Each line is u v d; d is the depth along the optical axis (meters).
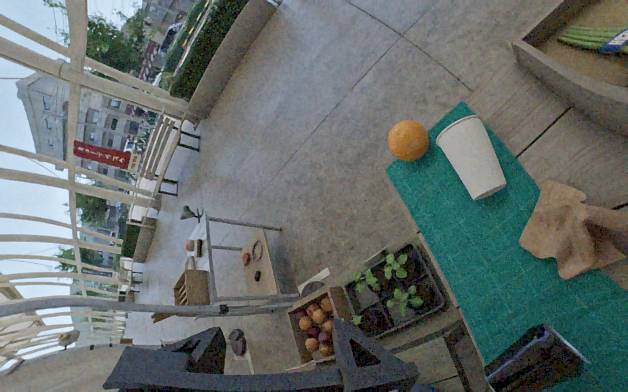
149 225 6.183
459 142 0.361
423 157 0.486
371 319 0.820
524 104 0.351
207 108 4.173
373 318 0.816
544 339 0.227
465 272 0.384
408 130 0.435
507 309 0.316
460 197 0.418
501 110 0.383
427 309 0.749
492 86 0.400
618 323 0.222
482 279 0.360
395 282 0.857
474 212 0.394
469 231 0.394
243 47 3.547
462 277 0.385
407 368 0.098
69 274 7.410
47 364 1.103
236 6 3.047
